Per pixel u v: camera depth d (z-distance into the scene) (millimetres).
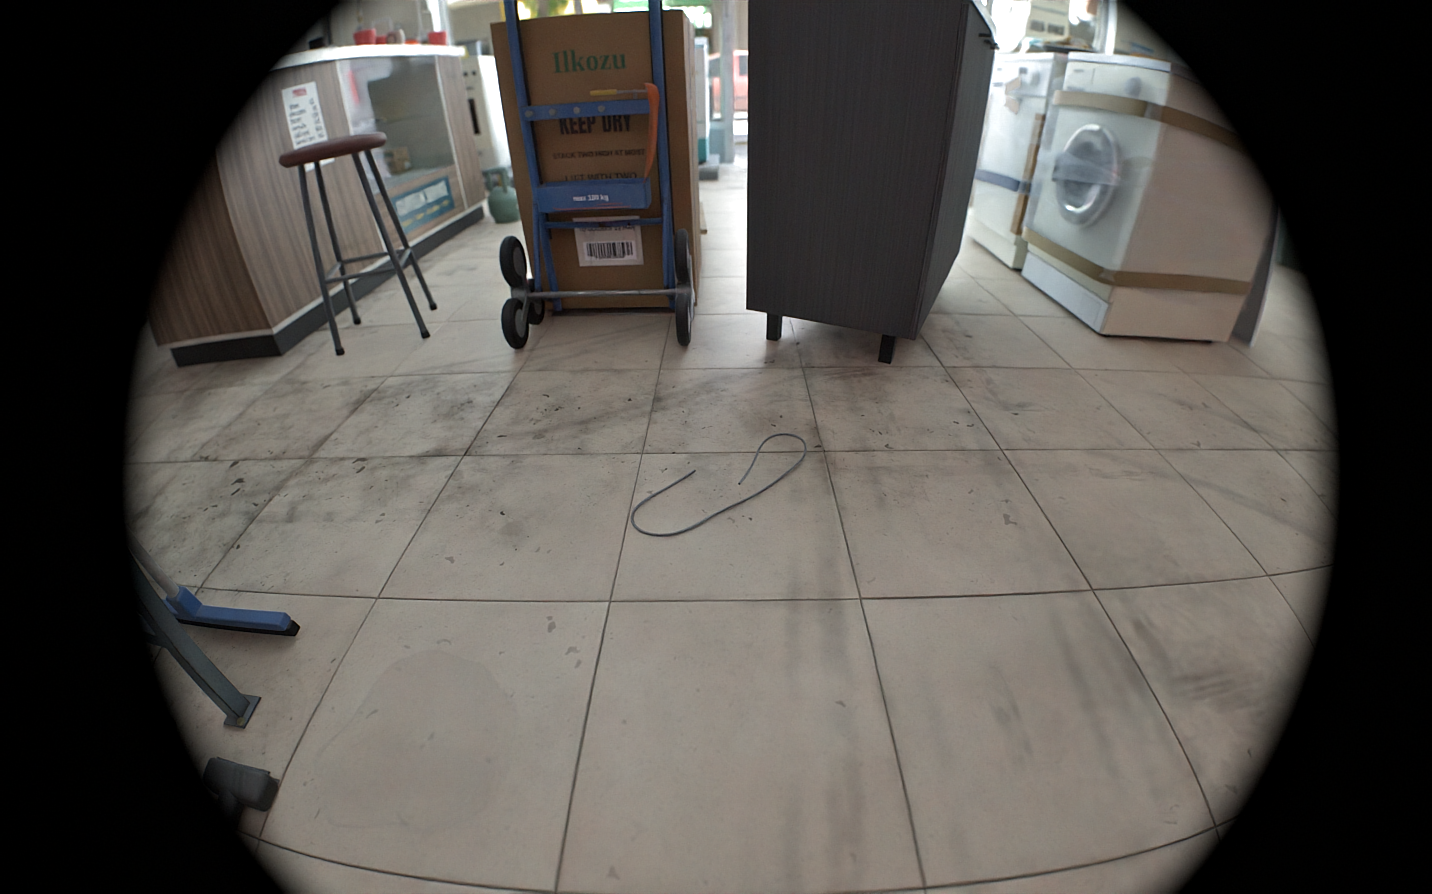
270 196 1475
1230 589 822
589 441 1195
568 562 905
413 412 1309
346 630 785
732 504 1010
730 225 2806
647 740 662
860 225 1274
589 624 804
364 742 644
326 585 857
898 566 891
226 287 1447
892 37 1016
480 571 888
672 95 1443
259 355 1620
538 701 703
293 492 1058
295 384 1459
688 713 691
